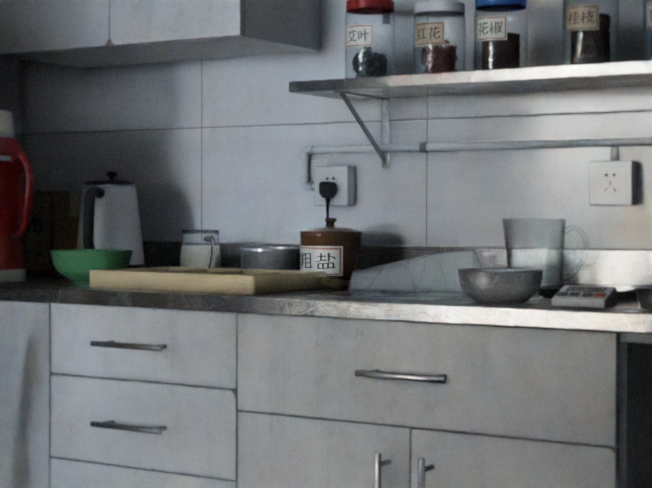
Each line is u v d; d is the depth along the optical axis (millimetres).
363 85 2717
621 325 2074
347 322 2356
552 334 2155
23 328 2764
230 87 3175
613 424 2104
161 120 3285
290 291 2599
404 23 2928
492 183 2824
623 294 2401
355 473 2353
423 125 2907
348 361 2356
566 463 2146
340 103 3016
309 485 2403
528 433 2180
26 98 3519
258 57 3131
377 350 2325
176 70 3258
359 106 2990
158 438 2583
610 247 2691
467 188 2854
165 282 2602
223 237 3192
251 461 2469
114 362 2638
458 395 2245
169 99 3271
